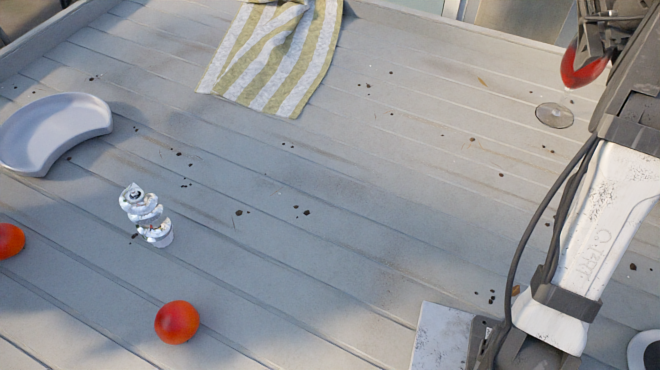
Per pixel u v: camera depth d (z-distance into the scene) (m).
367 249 0.670
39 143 0.799
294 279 0.641
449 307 0.614
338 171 0.766
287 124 0.840
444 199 0.726
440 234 0.686
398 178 0.754
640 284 0.633
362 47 0.981
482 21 1.896
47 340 0.590
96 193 0.739
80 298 0.626
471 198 0.727
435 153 0.788
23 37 0.937
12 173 0.769
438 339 0.574
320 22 1.035
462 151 0.791
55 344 0.586
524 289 0.629
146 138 0.816
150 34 1.017
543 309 0.413
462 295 0.624
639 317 0.603
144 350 0.581
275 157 0.785
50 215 0.712
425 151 0.791
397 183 0.747
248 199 0.729
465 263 0.659
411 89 0.896
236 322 0.603
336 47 0.982
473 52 0.968
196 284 0.637
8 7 2.479
